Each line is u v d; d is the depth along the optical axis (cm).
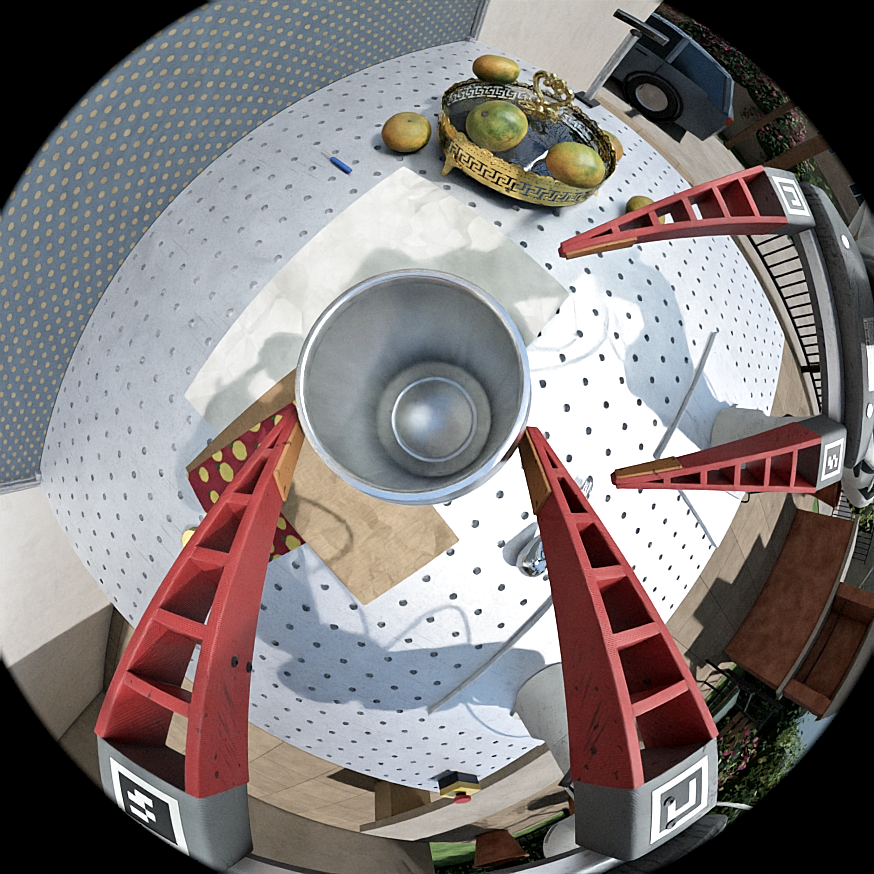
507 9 27.6
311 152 36.6
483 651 43.1
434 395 18.0
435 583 41.7
